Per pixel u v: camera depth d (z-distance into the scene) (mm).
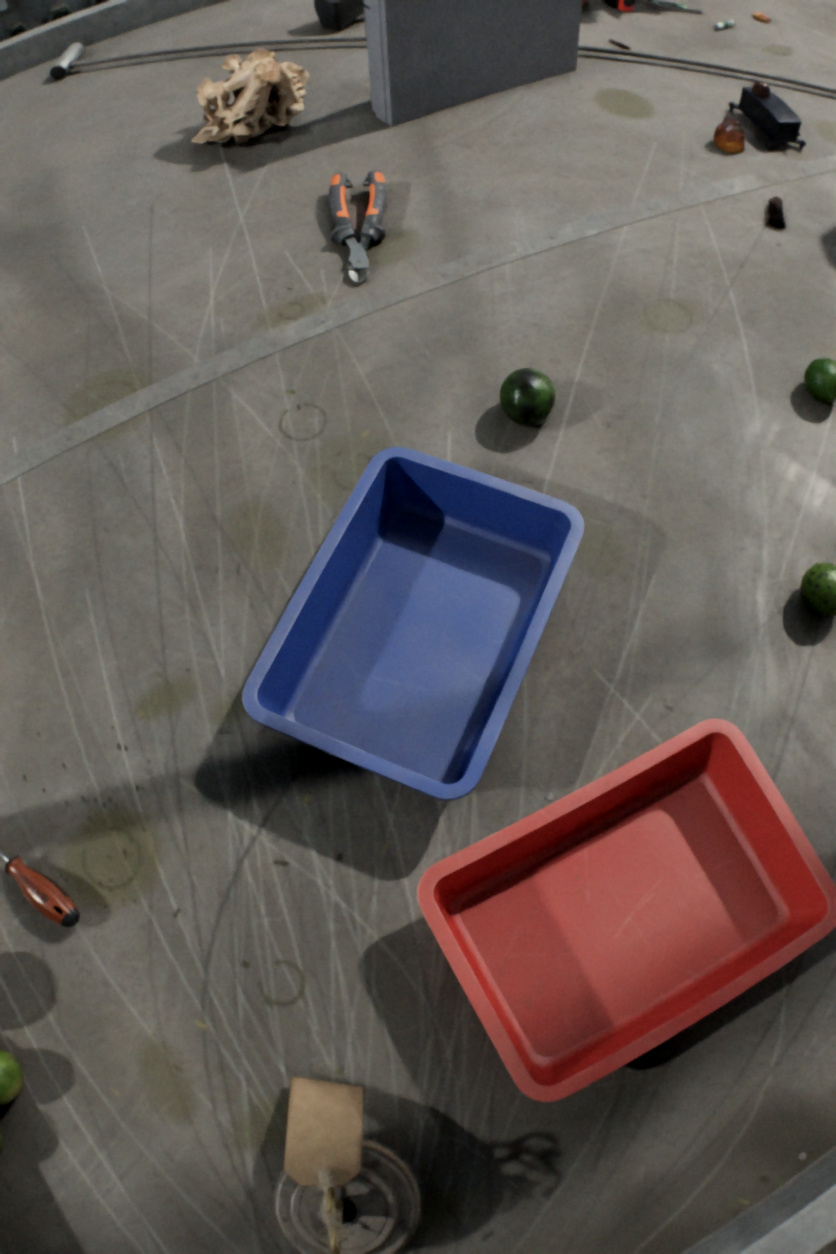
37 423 856
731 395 848
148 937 639
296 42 1178
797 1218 472
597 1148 564
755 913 631
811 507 789
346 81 1131
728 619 741
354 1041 605
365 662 727
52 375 885
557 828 633
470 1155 566
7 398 874
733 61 1177
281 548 780
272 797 686
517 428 831
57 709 720
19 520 804
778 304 908
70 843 671
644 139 1052
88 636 749
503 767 692
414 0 899
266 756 700
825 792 673
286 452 825
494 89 1098
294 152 1046
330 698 714
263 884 657
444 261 936
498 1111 580
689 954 621
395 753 694
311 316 902
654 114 1084
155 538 789
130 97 1150
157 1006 616
